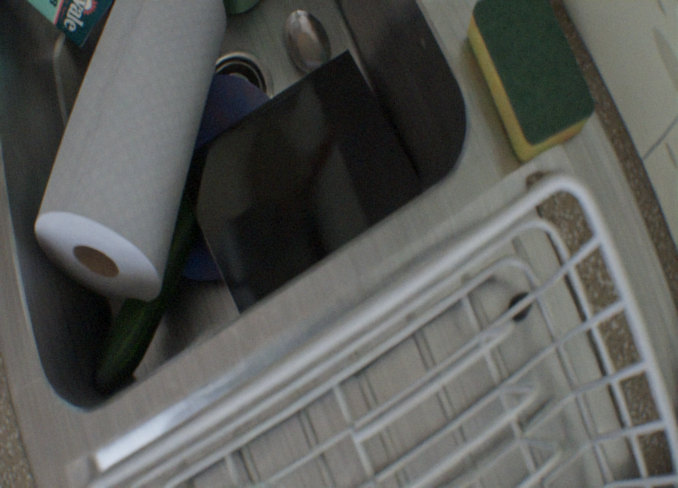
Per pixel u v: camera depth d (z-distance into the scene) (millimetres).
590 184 395
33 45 570
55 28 624
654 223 390
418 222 393
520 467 360
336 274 386
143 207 424
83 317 494
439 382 277
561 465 336
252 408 299
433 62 447
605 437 319
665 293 374
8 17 504
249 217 535
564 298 384
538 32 388
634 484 292
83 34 543
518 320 376
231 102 590
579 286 308
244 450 366
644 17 332
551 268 389
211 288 563
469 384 374
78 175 404
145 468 366
